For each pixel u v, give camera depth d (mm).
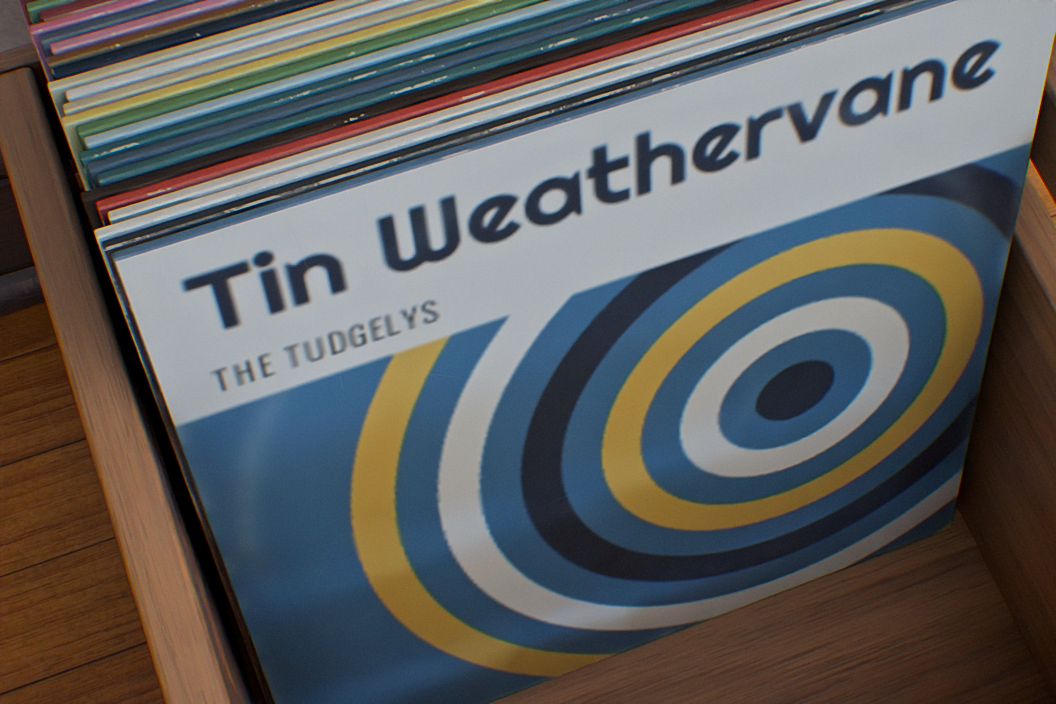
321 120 503
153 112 499
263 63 508
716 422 648
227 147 498
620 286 571
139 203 489
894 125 564
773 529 720
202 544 705
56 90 500
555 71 514
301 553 609
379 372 556
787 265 596
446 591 661
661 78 515
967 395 702
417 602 659
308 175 496
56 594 755
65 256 547
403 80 510
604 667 744
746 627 755
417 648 682
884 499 737
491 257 537
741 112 533
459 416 588
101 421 524
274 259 503
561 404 604
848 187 578
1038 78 575
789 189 568
